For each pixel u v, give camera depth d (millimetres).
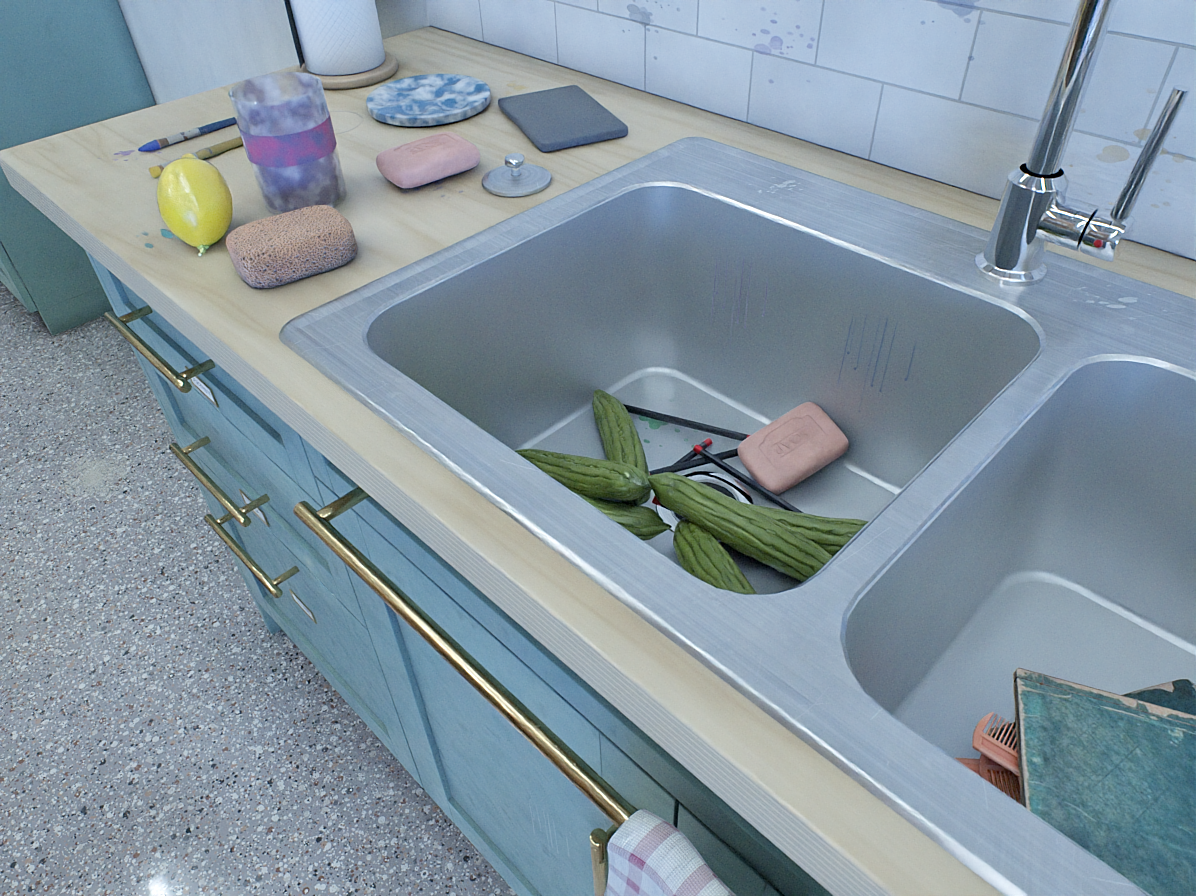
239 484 1072
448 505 501
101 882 1229
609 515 727
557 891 960
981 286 657
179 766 1359
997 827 349
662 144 887
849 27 786
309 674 1480
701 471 817
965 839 344
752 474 793
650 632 429
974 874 338
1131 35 635
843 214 752
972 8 703
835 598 438
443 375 738
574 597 447
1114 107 666
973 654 656
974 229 721
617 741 575
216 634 1550
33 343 2287
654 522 728
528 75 1060
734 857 529
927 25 736
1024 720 565
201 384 939
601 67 1032
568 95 973
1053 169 608
